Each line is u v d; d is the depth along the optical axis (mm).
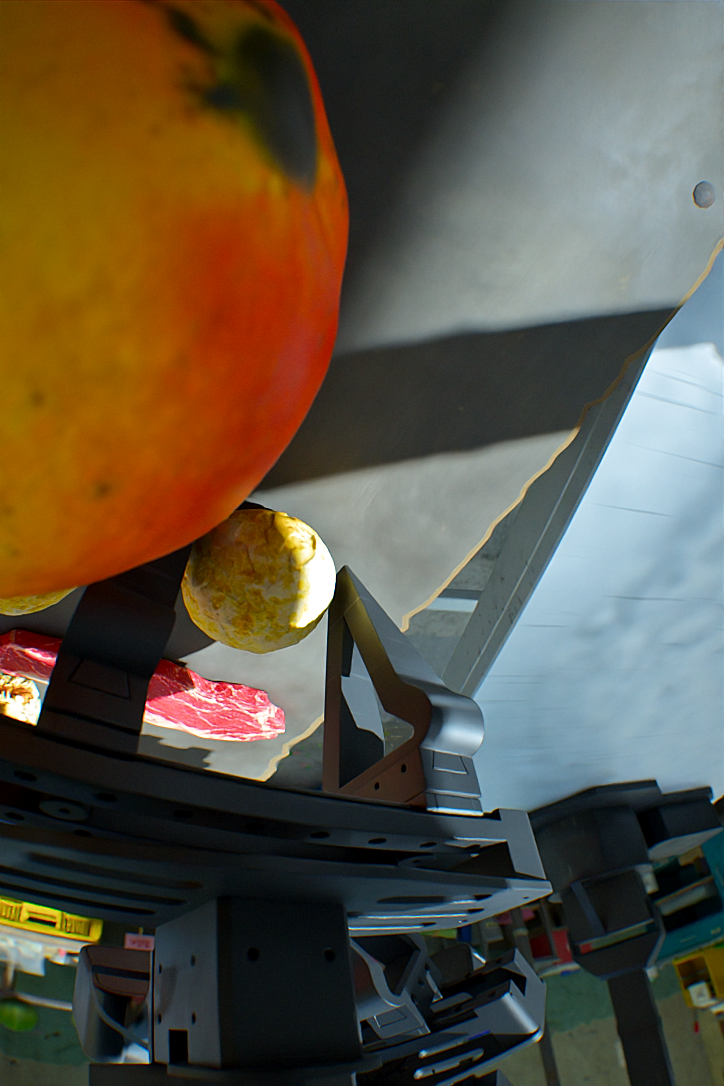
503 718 383
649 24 91
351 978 85
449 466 177
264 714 241
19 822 92
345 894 92
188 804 89
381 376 154
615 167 118
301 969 82
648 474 252
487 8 90
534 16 91
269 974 78
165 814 91
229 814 93
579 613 314
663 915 2975
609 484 253
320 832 108
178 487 63
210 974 76
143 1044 94
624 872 489
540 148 115
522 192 122
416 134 111
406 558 201
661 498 263
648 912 450
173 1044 79
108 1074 63
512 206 125
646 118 109
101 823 96
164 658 224
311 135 56
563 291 141
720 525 281
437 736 133
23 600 146
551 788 487
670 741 461
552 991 3154
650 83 102
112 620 96
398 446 170
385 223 126
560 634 325
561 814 520
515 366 156
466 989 175
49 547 57
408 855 125
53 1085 1573
